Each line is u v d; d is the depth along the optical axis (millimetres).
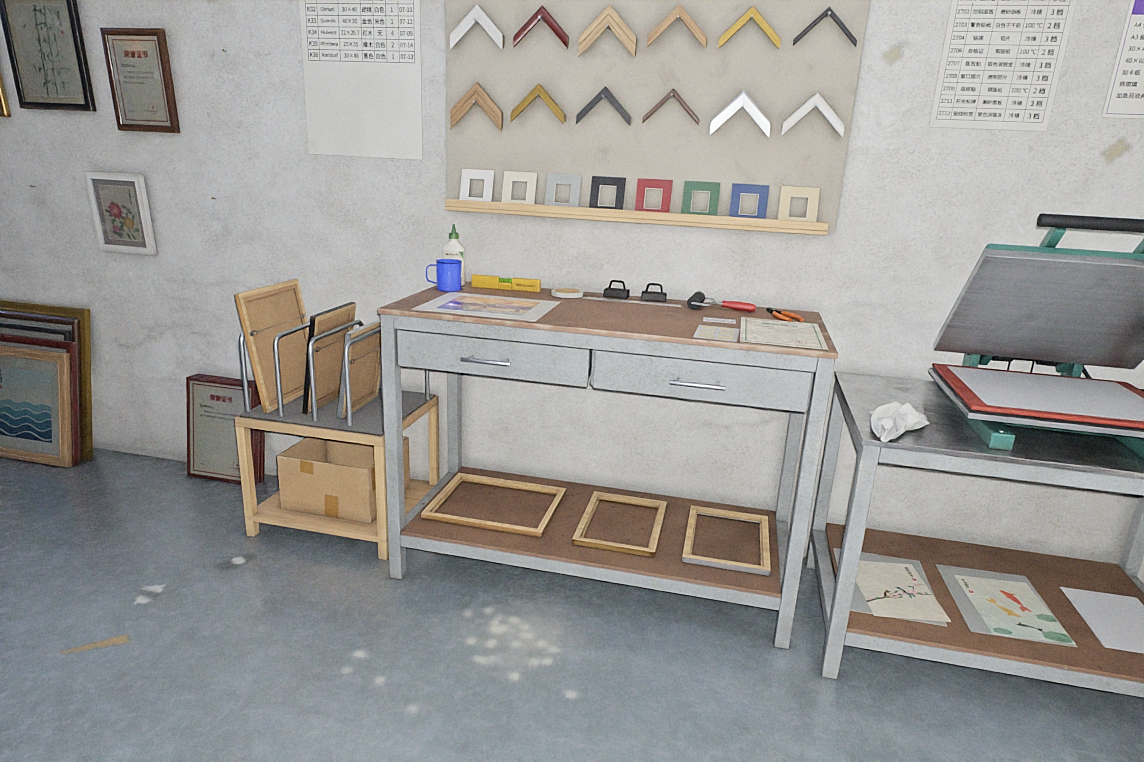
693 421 2436
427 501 2413
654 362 1863
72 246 2807
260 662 1862
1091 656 1788
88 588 2129
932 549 2257
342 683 1803
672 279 2316
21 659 1832
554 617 2099
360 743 1625
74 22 2496
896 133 2053
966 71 1971
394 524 2190
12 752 1559
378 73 2340
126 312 2839
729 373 1826
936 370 1989
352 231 2521
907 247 2132
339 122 2417
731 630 2078
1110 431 1617
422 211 2442
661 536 2237
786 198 2148
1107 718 1809
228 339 2766
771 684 1871
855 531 1772
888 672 1936
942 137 2030
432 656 1914
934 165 2054
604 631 2047
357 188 2471
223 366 2807
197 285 2729
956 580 2089
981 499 2292
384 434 2245
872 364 2250
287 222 2568
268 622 2017
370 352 2421
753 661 1954
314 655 1897
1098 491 2205
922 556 2213
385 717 1703
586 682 1846
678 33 2096
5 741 1586
